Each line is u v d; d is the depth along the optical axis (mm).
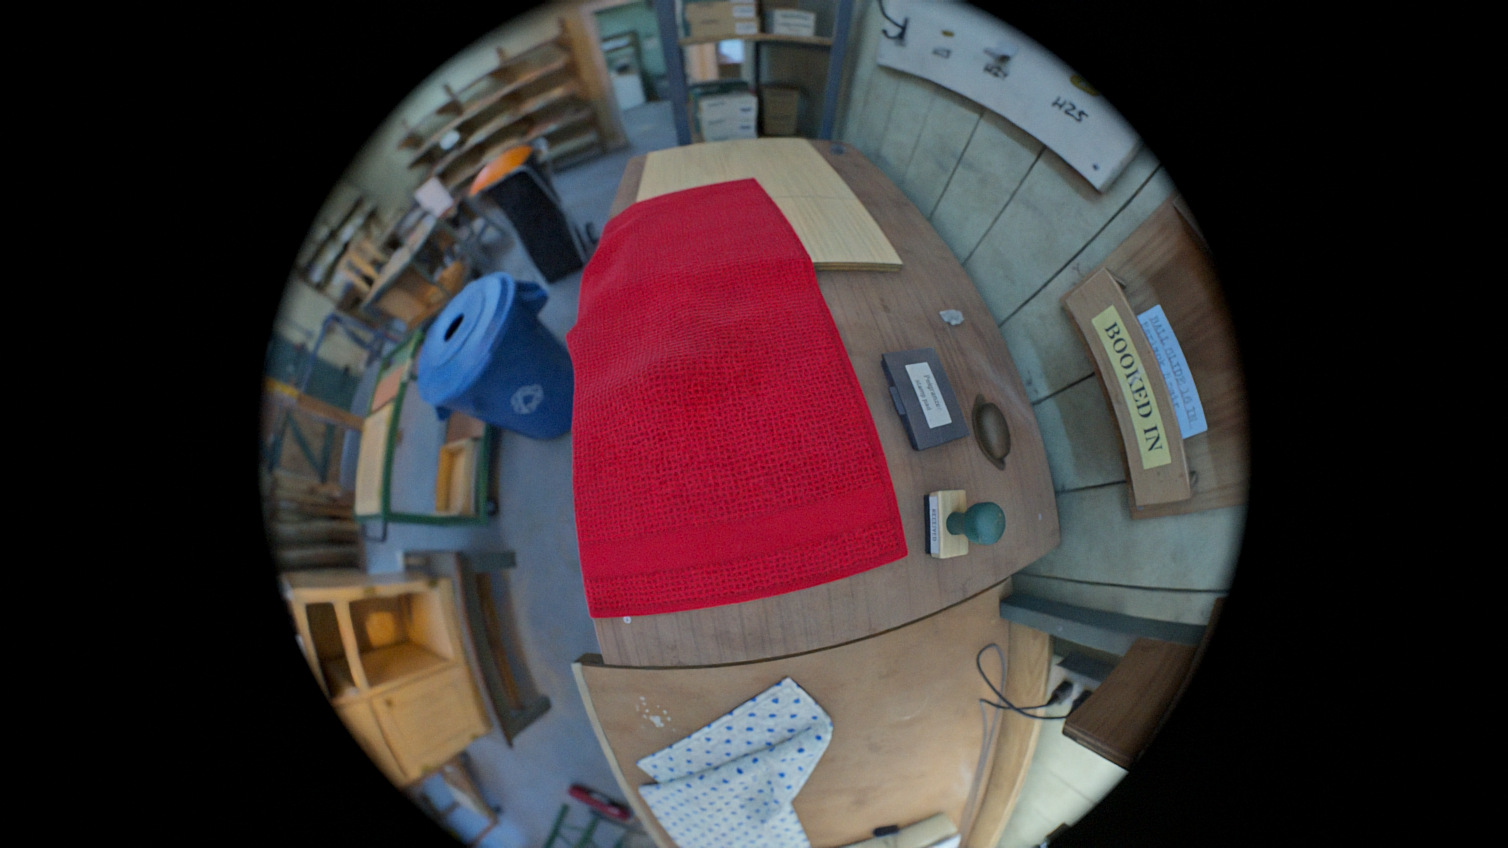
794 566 232
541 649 1028
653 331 282
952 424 249
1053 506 240
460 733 375
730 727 267
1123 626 100
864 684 285
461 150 1028
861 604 225
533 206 1000
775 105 512
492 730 541
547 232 1199
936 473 253
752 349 277
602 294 291
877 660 294
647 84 2820
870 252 302
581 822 635
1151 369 86
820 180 352
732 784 218
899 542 235
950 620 302
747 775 220
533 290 875
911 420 249
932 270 322
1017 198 194
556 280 1587
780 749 239
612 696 277
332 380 1019
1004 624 293
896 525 239
